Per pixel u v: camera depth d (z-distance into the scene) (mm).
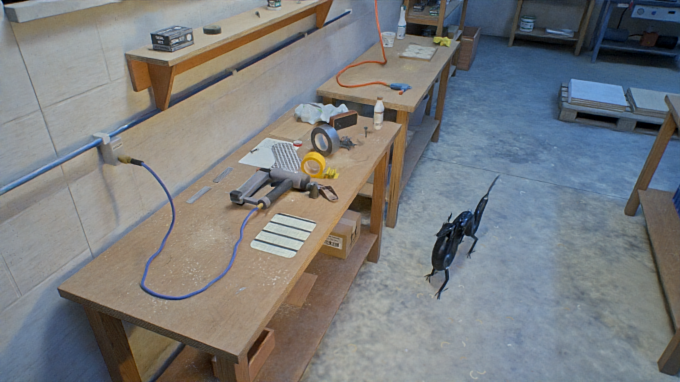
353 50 3211
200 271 1368
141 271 1359
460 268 2724
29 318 1271
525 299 2531
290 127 2216
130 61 1374
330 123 2192
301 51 2458
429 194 3393
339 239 2369
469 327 2351
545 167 3805
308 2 2098
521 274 2700
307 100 2673
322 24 2490
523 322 2393
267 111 2257
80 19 1211
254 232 1533
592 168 3820
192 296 1283
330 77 2925
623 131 4469
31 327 1283
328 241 2405
